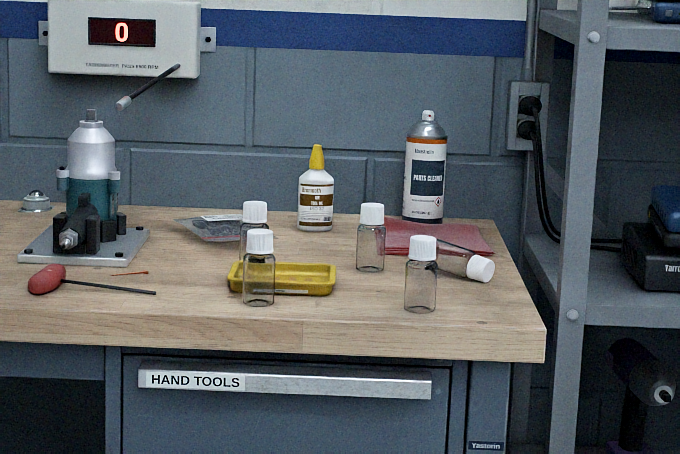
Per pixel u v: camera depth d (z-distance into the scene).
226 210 2.217
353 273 1.825
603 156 2.206
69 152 1.895
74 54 2.135
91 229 1.816
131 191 2.231
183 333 1.601
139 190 2.230
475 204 2.226
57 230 1.817
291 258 1.898
